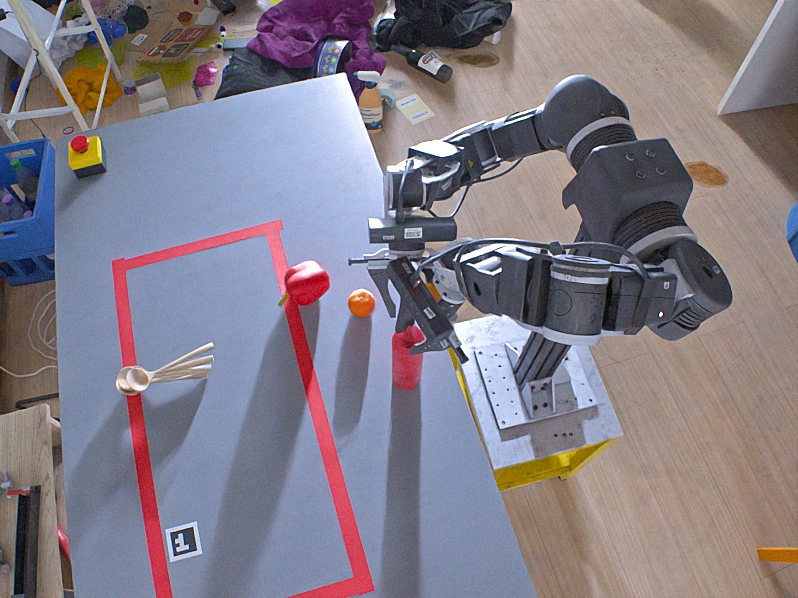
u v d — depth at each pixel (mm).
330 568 955
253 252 1240
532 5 2870
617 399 1911
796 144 2468
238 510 996
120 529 975
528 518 1734
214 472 1026
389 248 933
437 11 2587
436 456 1045
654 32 2798
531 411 1369
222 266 1223
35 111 2111
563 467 1671
